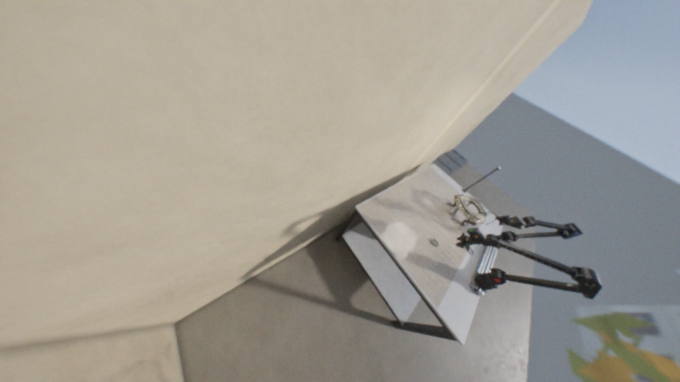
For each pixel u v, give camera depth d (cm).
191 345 112.5
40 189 27.6
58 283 42.1
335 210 145.1
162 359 94.8
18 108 21.0
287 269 159.5
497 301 214.6
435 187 188.8
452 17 54.1
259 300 138.6
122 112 26.5
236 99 34.8
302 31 32.7
